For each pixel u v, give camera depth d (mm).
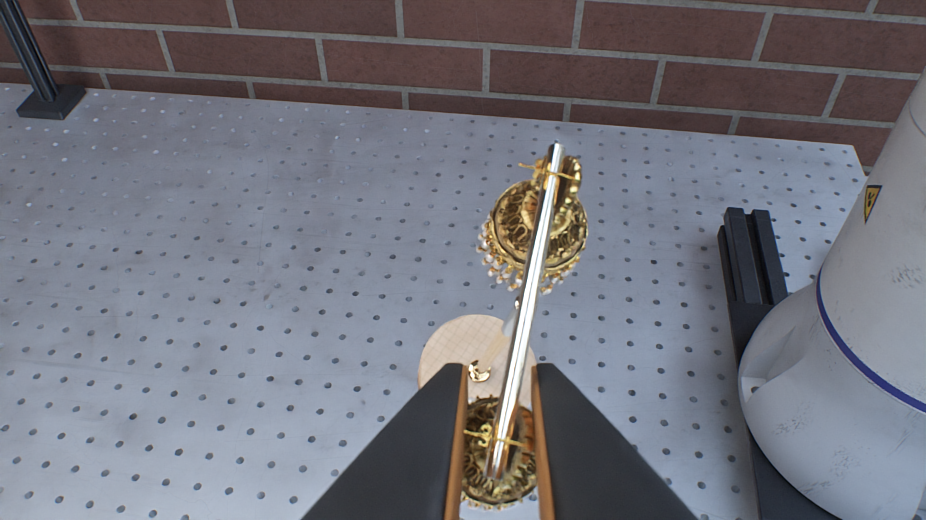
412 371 607
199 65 909
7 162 803
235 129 842
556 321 643
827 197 754
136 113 864
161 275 683
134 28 880
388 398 589
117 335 638
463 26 824
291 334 635
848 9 749
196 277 681
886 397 412
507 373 157
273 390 595
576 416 147
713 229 721
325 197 757
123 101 882
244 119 853
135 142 825
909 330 380
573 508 116
